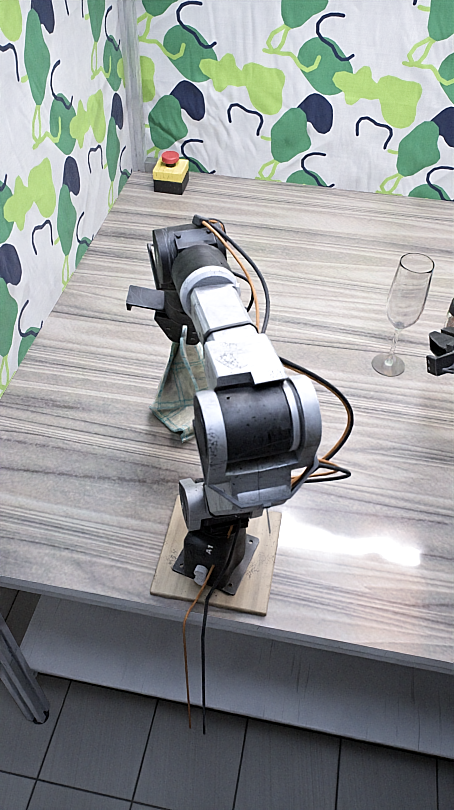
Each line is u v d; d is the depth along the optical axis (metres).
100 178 1.377
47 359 1.139
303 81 1.390
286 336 1.192
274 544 0.890
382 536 0.913
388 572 0.875
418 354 1.166
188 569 0.839
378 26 1.288
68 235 1.254
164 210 1.471
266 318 0.617
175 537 0.894
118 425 1.041
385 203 1.509
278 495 0.551
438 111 1.382
